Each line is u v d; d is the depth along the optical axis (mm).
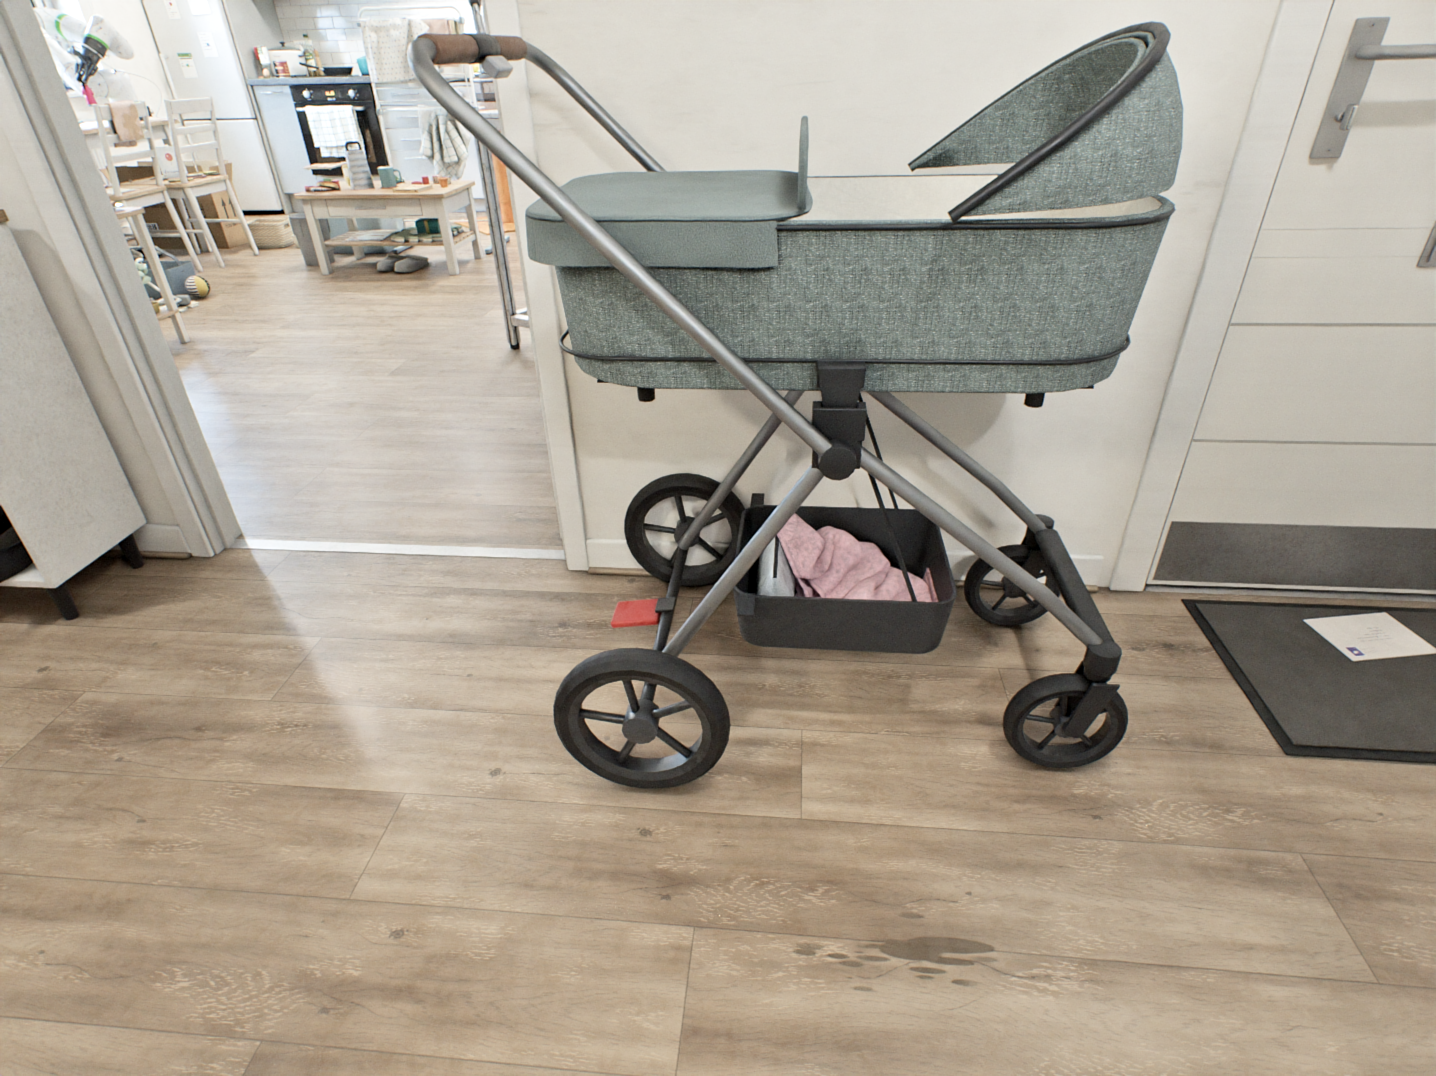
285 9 5974
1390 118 1259
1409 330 1420
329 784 1332
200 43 5573
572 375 1619
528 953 1074
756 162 1378
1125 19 1223
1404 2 1183
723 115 1345
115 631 1706
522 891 1153
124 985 1052
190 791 1327
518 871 1182
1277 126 1263
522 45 1152
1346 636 1579
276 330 3564
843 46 1277
